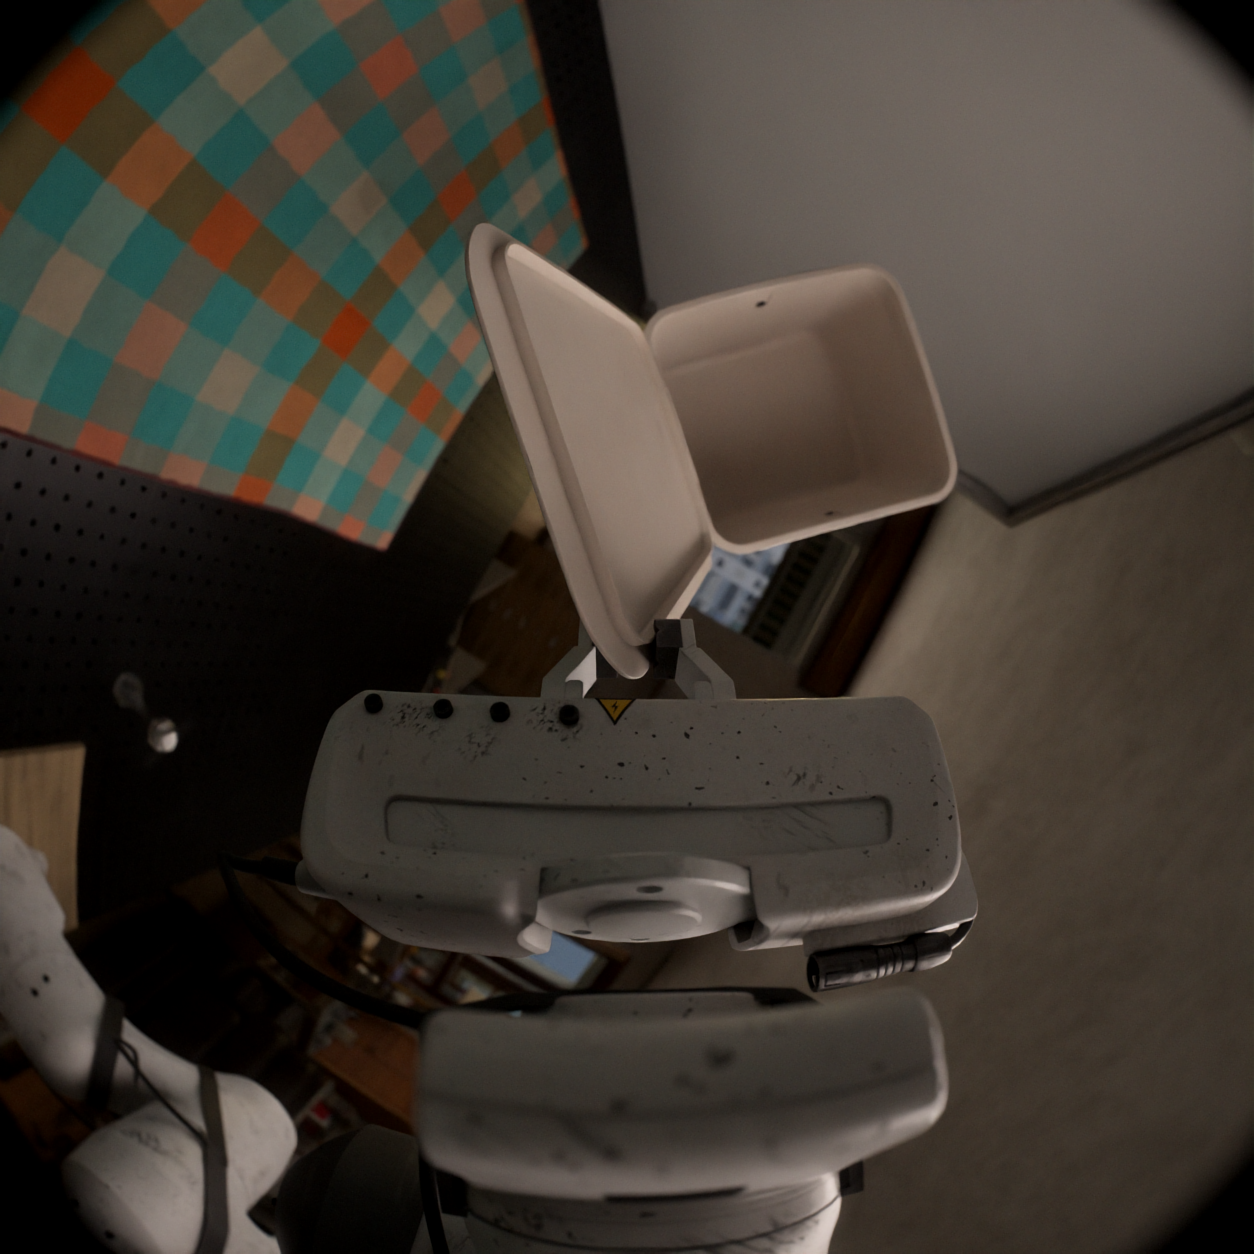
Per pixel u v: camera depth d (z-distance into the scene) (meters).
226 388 0.354
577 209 0.651
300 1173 0.090
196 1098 0.195
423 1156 0.086
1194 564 0.902
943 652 2.409
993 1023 0.848
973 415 0.819
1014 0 0.145
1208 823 0.590
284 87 0.200
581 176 0.602
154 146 0.151
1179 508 1.017
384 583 0.789
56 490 0.233
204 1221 0.098
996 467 0.911
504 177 0.486
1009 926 1.030
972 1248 0.361
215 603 0.474
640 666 0.200
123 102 0.104
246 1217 0.130
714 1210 0.053
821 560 6.083
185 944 1.350
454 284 0.549
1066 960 0.775
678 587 0.267
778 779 0.149
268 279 0.326
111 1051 0.168
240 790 0.638
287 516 0.520
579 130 0.522
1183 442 0.455
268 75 0.179
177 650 0.436
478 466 0.873
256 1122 0.218
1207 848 0.563
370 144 0.312
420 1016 0.091
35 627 0.249
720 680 0.185
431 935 0.128
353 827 0.127
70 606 0.283
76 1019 0.161
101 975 0.960
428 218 0.441
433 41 0.264
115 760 0.383
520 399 0.159
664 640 0.201
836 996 1.551
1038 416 0.696
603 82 0.477
